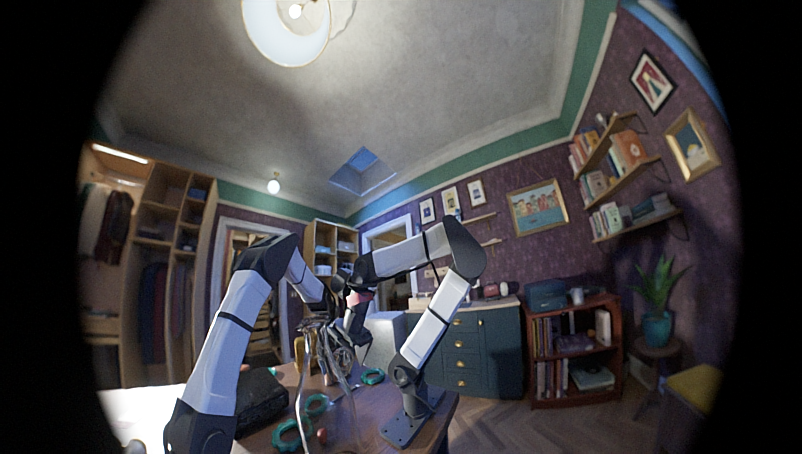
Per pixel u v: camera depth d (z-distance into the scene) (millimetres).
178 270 721
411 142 1976
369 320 1700
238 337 146
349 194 2957
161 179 617
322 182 2447
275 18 369
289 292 2213
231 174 1541
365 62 992
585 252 1095
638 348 362
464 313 1406
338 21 652
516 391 998
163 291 539
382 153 2103
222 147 1163
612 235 739
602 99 579
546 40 689
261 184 1975
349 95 1248
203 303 1071
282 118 1234
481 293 1509
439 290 304
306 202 2744
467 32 796
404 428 235
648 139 321
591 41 412
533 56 855
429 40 874
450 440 820
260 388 241
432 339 290
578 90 795
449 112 1566
